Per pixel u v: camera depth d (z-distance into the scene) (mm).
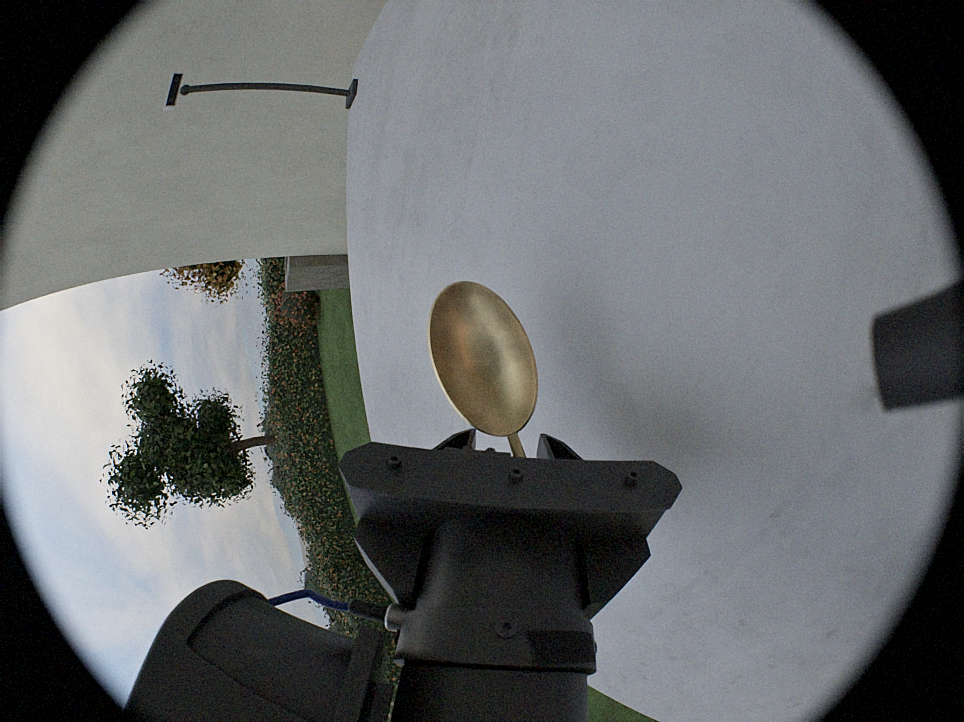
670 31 82
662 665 131
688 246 120
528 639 56
